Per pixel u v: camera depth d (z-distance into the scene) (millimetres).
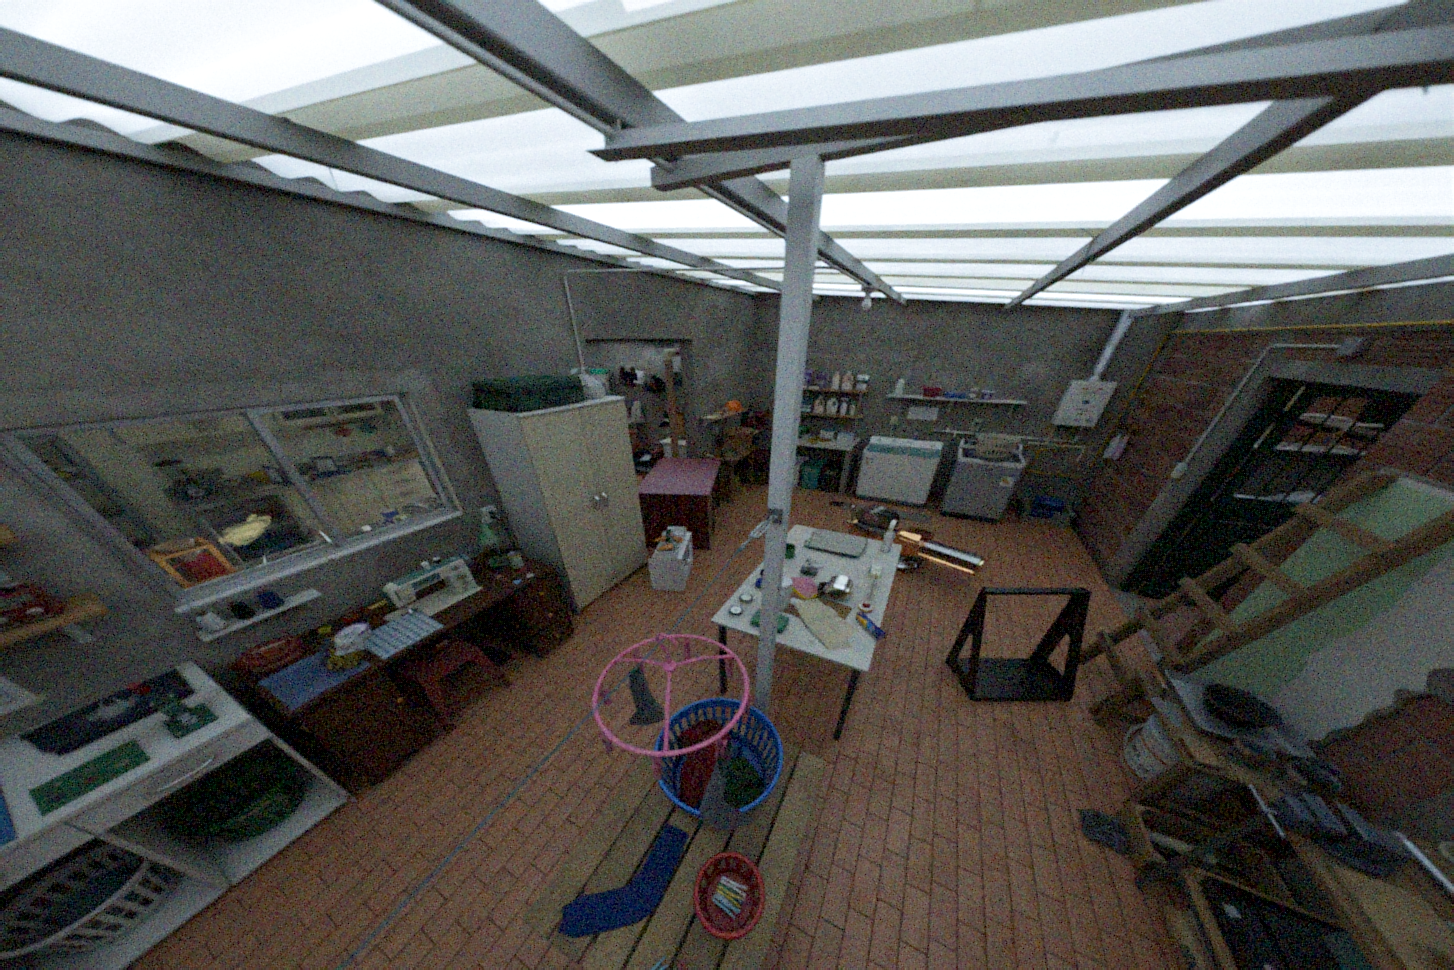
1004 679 2218
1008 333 3824
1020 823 1592
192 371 1329
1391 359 1607
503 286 2134
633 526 3058
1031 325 3720
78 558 1236
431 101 807
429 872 1445
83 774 1101
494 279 2085
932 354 4186
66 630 1195
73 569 1233
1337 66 354
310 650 1654
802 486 5182
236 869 1411
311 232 1478
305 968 1224
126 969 1222
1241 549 1755
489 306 2099
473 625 2528
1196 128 686
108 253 1146
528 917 1064
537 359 2423
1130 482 3270
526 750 1875
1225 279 1875
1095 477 3945
